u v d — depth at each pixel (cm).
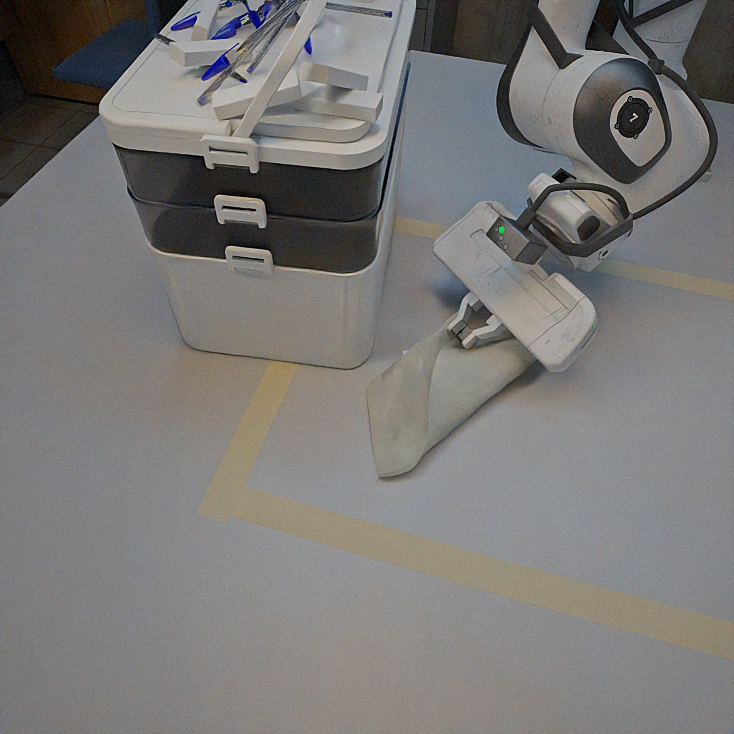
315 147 41.2
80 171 83.6
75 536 50.3
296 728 41.9
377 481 54.4
